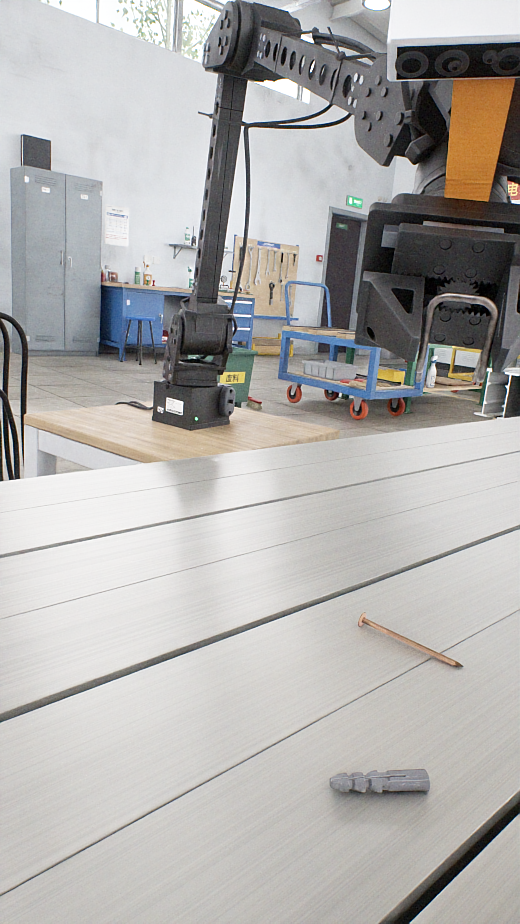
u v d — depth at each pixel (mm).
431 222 320
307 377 4926
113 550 457
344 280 9991
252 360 4484
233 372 4399
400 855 224
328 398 5290
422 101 386
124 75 6721
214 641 358
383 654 353
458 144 317
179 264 7716
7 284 6437
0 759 252
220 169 854
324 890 208
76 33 6304
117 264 7179
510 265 306
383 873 217
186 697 300
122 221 7094
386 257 345
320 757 269
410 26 278
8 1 5846
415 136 392
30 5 5974
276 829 231
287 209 8634
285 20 692
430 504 634
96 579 411
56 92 6311
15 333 6514
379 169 9644
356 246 9988
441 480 726
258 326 8788
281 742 276
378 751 276
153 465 682
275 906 201
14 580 400
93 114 6603
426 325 315
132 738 270
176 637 351
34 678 304
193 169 7533
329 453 807
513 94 322
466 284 329
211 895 203
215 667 326
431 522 579
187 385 988
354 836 231
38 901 196
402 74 295
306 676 326
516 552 524
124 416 1048
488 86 297
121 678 310
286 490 636
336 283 9887
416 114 385
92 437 900
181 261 7724
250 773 256
